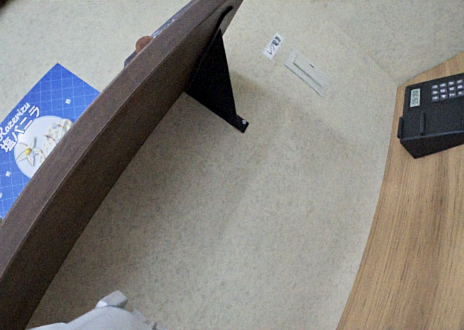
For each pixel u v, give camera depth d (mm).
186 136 424
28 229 134
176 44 204
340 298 456
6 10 352
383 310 373
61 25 387
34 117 247
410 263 383
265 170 462
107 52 408
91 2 419
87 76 386
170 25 207
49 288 294
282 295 415
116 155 254
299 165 493
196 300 364
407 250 405
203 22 223
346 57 651
